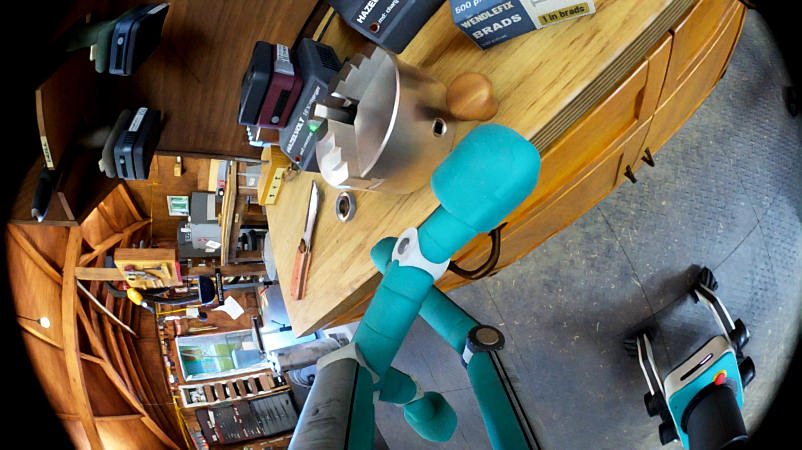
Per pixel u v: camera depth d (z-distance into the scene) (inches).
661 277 22.44
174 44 8.86
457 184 2.33
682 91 6.88
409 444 55.77
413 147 5.58
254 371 150.86
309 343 56.45
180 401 88.08
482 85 4.68
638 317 24.30
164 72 9.88
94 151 7.46
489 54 5.53
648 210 24.48
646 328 21.87
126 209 88.44
